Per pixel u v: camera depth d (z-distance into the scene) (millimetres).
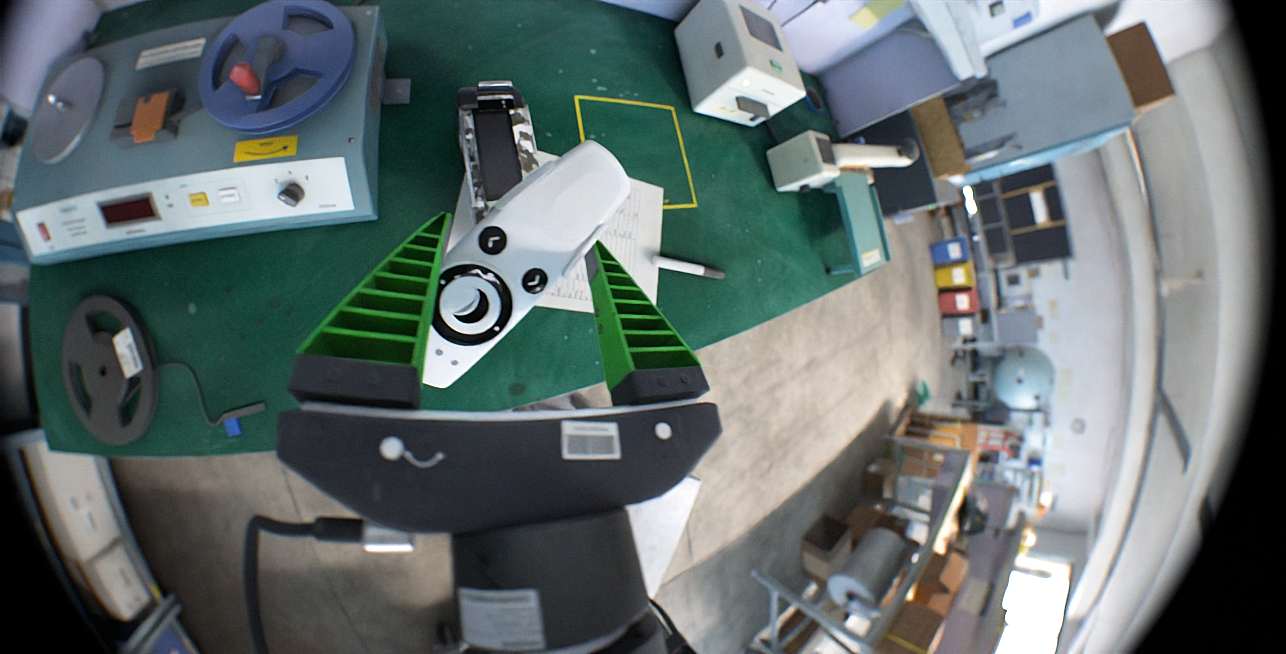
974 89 616
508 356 361
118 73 118
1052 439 3042
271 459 633
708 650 1119
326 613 538
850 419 1982
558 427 92
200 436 174
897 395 2460
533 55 451
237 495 534
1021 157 777
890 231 2893
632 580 61
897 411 2430
